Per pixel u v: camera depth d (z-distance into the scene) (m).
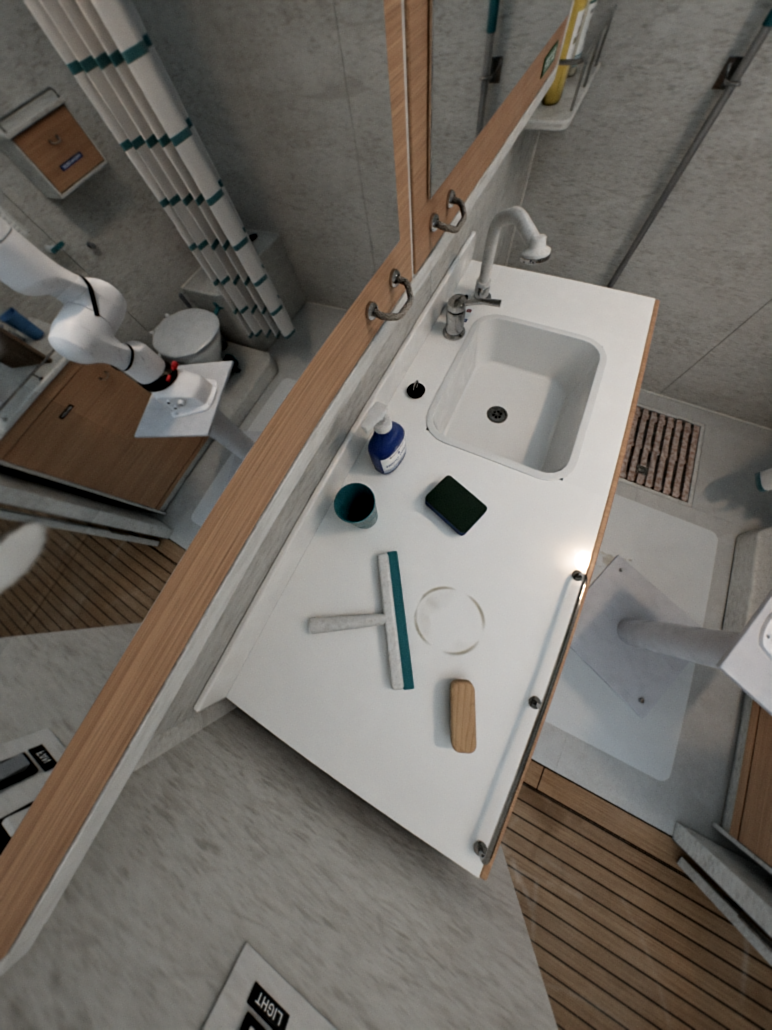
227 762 0.378
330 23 0.078
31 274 0.051
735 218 0.791
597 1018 0.767
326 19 0.077
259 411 0.124
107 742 0.117
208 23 0.057
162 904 0.215
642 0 0.572
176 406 0.089
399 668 0.420
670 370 1.287
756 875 0.752
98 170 0.053
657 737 0.981
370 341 0.192
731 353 1.102
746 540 1.103
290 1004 0.192
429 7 0.110
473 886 0.361
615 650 1.084
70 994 0.156
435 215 0.192
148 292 0.070
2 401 0.054
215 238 0.078
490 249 0.550
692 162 0.741
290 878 0.278
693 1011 0.742
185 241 0.072
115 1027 0.153
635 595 1.136
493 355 0.721
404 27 0.107
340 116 0.095
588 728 1.023
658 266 0.982
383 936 0.263
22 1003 0.146
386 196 0.137
